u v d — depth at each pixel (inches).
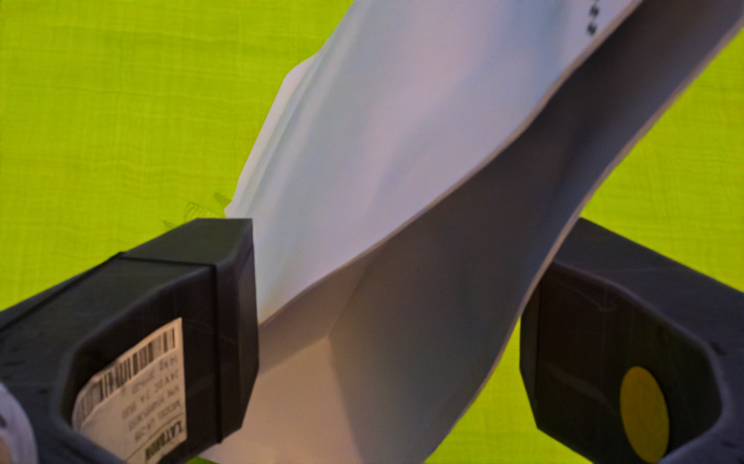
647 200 12.88
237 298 5.22
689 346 4.05
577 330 4.93
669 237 12.72
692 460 3.10
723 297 4.48
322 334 9.43
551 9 3.33
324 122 7.69
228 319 5.14
